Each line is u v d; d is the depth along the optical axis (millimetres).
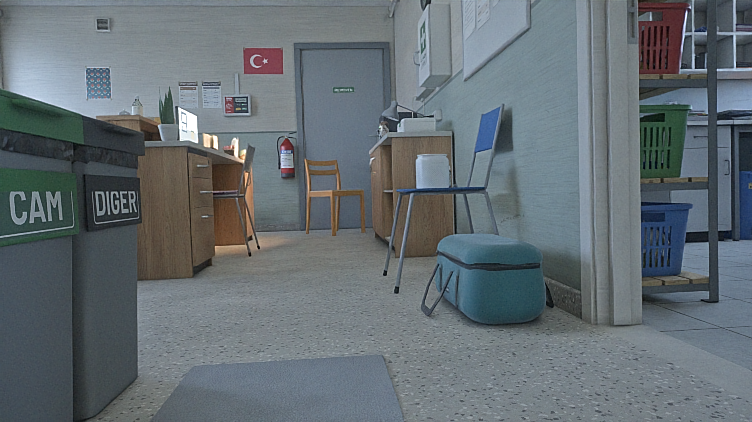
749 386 1103
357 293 2234
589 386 1131
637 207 1596
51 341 881
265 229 5966
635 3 1573
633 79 1581
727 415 972
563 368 1246
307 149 5977
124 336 1191
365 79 6011
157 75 5811
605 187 1599
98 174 1067
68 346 940
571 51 1719
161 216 2768
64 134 912
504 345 1441
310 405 1063
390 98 6029
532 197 2093
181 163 2769
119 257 1166
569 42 1731
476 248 1657
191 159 2777
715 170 1844
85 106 5752
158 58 5806
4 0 5609
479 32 2697
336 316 1836
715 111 1836
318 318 1815
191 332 1683
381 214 3957
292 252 3839
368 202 6063
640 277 1605
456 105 3267
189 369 1325
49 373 875
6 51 5658
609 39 1560
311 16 5944
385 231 3932
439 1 3643
